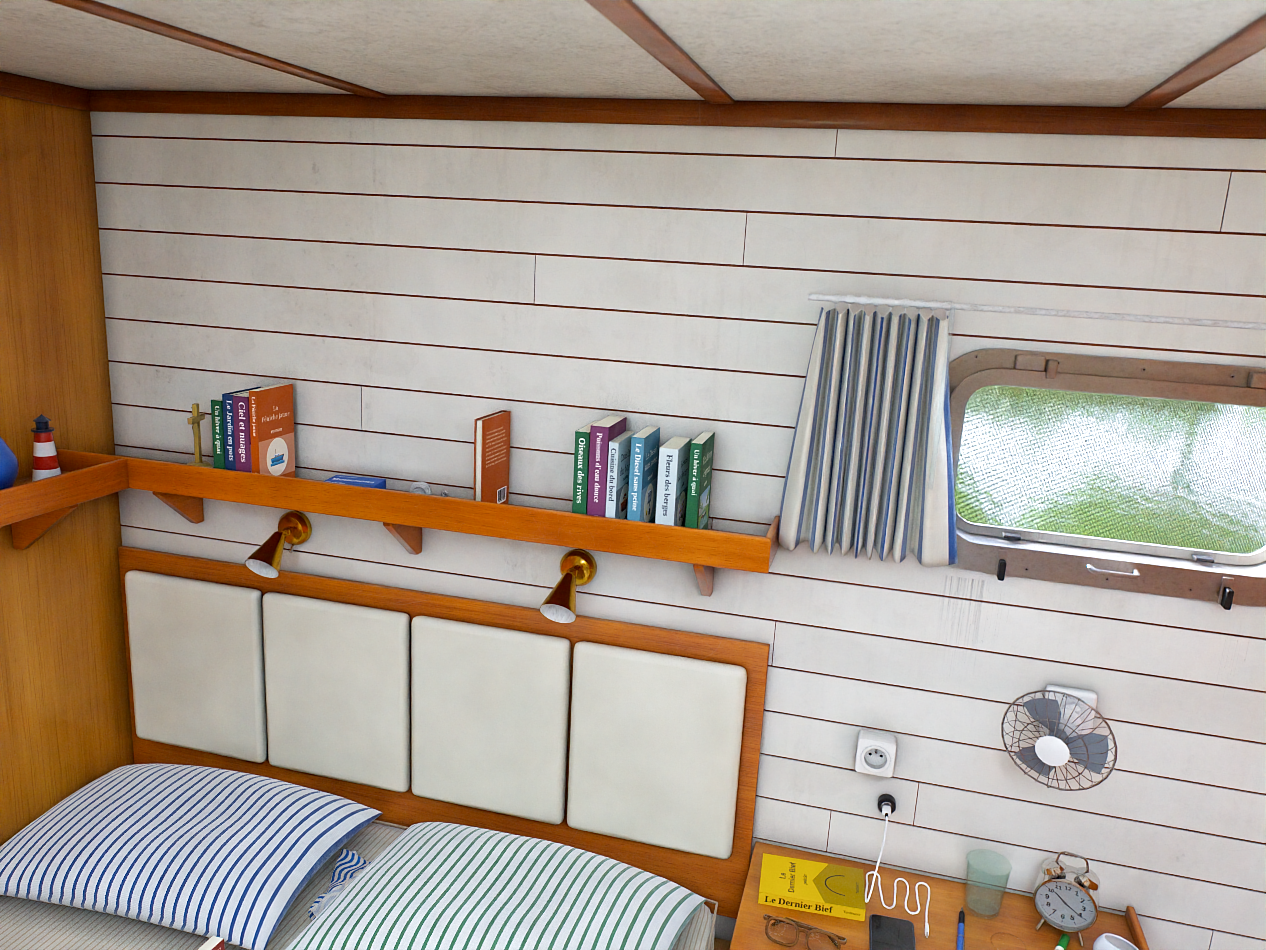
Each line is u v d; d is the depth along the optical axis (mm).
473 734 1877
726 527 1705
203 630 1994
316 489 1730
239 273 1850
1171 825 1614
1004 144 1463
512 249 1699
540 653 1801
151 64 1504
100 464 1767
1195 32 953
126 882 1624
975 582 1613
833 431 1554
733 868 1828
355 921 1545
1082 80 1227
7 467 1611
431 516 1681
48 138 1777
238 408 1759
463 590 1870
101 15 1125
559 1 967
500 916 1536
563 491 1771
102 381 1962
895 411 1512
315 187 1771
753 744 1763
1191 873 1623
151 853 1662
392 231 1750
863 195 1531
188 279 1886
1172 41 995
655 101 1577
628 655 1758
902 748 1707
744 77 1336
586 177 1638
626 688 1770
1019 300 1504
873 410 1491
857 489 1585
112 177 1877
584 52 1221
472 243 1716
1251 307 1425
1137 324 1468
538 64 1323
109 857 1659
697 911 1780
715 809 1775
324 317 1823
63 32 1277
